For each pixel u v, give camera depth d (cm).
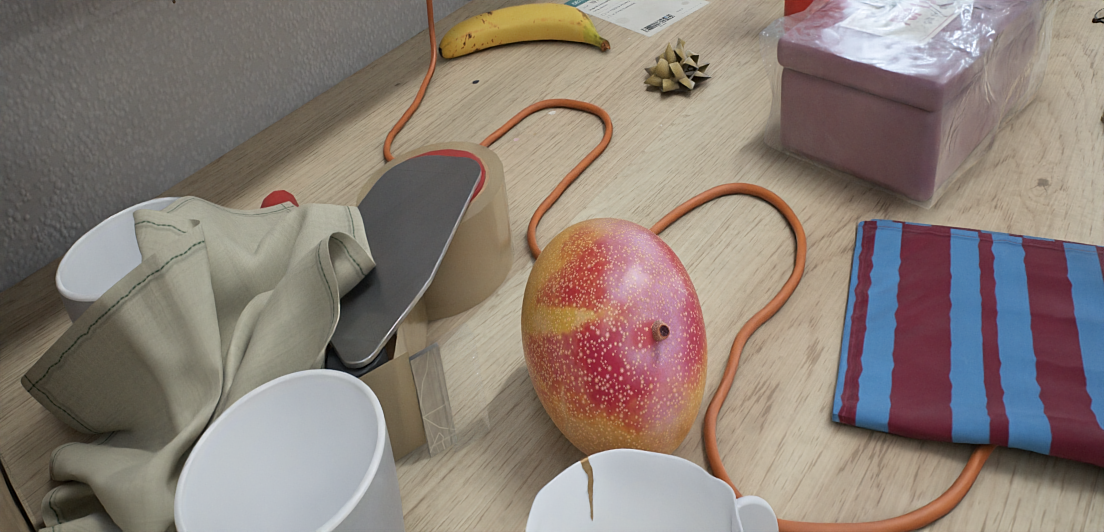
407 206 49.1
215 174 69.7
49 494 41.8
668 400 34.7
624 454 32.5
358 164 66.9
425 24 90.8
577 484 32.4
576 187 58.8
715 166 58.0
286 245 47.1
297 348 41.4
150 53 67.8
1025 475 35.3
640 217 54.7
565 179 58.7
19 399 50.5
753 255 49.7
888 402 38.6
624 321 34.3
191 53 70.5
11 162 61.4
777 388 41.3
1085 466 35.1
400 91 76.6
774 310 45.1
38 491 44.1
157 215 43.4
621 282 34.8
